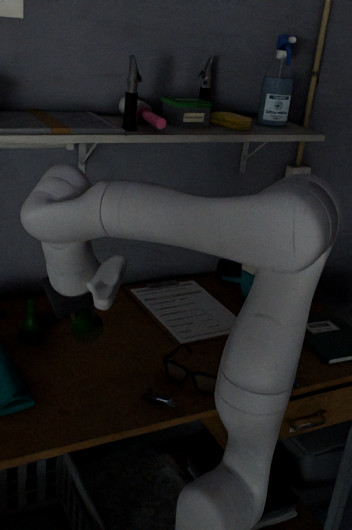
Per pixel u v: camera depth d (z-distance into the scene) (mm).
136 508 1787
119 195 700
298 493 2050
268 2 1615
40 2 1354
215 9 1553
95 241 1658
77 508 1637
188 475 1935
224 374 717
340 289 2207
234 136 1470
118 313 1583
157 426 1192
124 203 693
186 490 802
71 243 822
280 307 688
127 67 1506
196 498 782
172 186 1702
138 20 1472
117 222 702
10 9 1330
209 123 1573
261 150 1796
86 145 1537
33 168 1496
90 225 725
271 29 1651
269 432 728
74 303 934
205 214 633
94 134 1307
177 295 1697
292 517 1811
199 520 779
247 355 689
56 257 826
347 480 1656
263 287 699
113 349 1419
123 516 1647
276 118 1609
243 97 1695
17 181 1491
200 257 1849
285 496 1799
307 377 1395
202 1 1528
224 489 792
